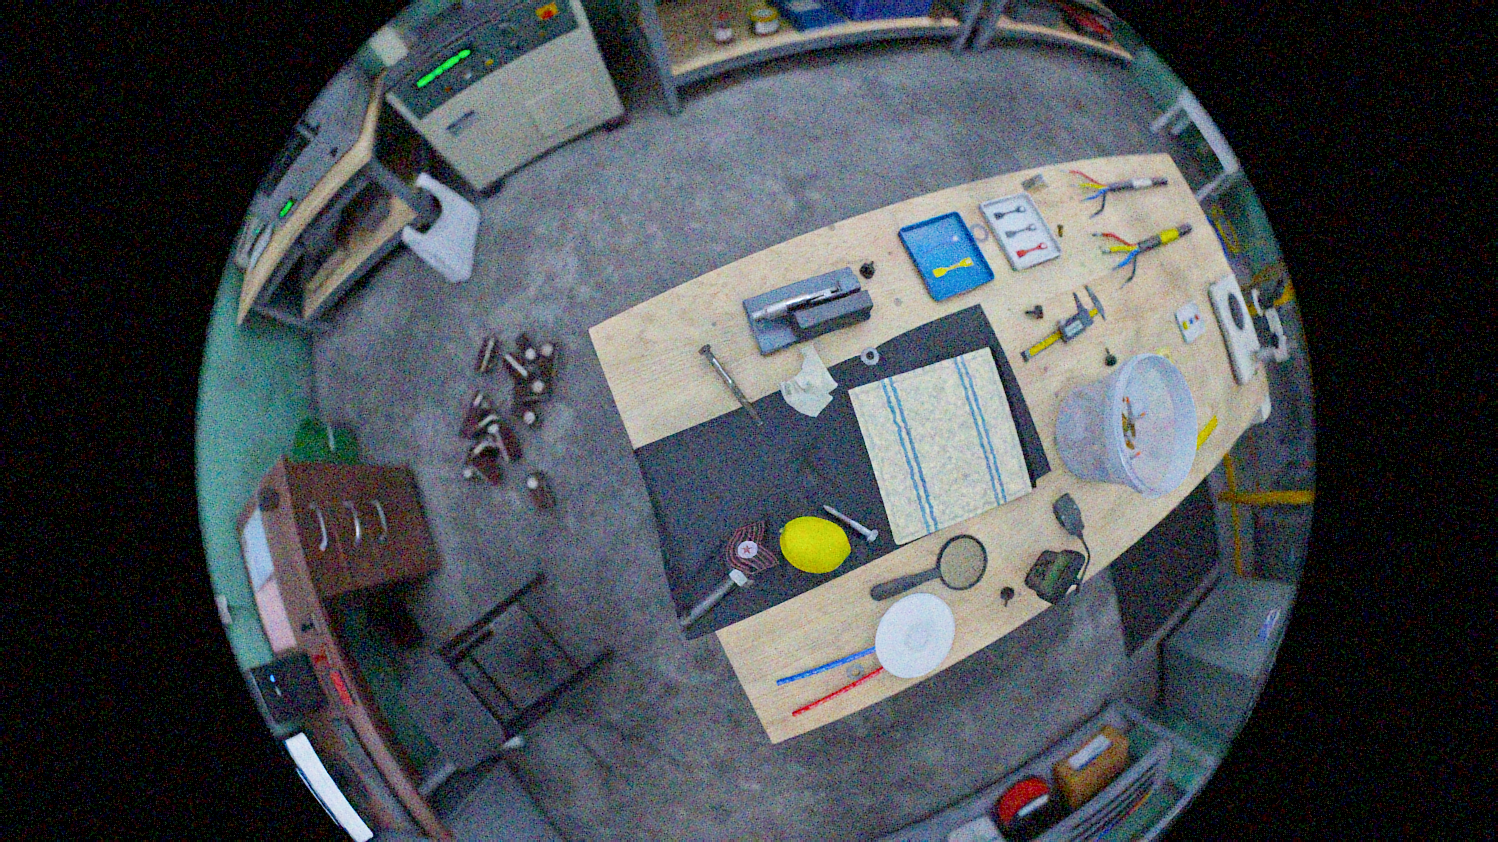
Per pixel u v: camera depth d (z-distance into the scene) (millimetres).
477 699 891
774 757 1496
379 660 1475
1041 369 687
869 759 1487
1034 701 1479
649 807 1492
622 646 1529
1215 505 1489
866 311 650
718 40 1366
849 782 1483
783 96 1622
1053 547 672
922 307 696
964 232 697
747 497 687
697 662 1521
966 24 1377
